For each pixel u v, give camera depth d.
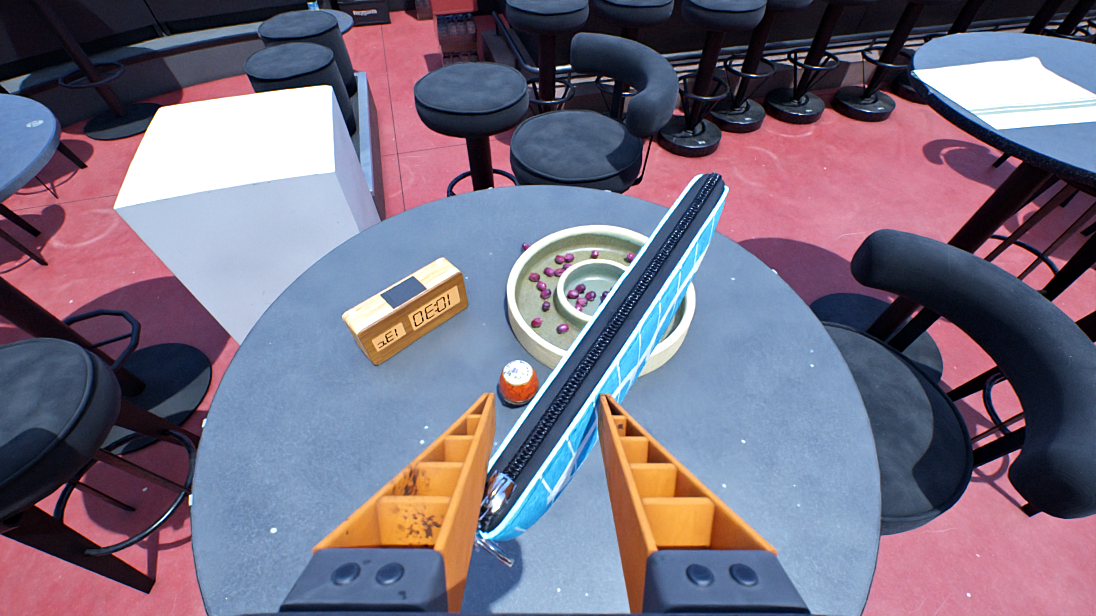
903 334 0.882
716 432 0.515
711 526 0.101
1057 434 0.573
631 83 1.315
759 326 0.612
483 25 4.041
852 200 2.466
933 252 0.751
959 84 1.079
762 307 0.633
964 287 0.732
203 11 3.195
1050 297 1.669
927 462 0.731
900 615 1.263
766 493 0.472
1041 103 1.026
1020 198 1.236
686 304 0.587
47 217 2.330
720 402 0.539
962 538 1.391
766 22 2.524
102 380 0.959
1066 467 0.536
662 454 0.121
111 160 2.663
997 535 1.396
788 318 0.621
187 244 1.150
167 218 1.084
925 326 0.844
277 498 0.465
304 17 2.424
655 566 0.081
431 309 0.576
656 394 0.545
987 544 1.380
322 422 0.519
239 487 0.472
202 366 1.745
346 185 1.242
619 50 1.294
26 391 0.903
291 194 1.136
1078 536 1.394
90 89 2.914
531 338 0.549
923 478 0.715
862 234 2.288
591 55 1.332
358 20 3.967
